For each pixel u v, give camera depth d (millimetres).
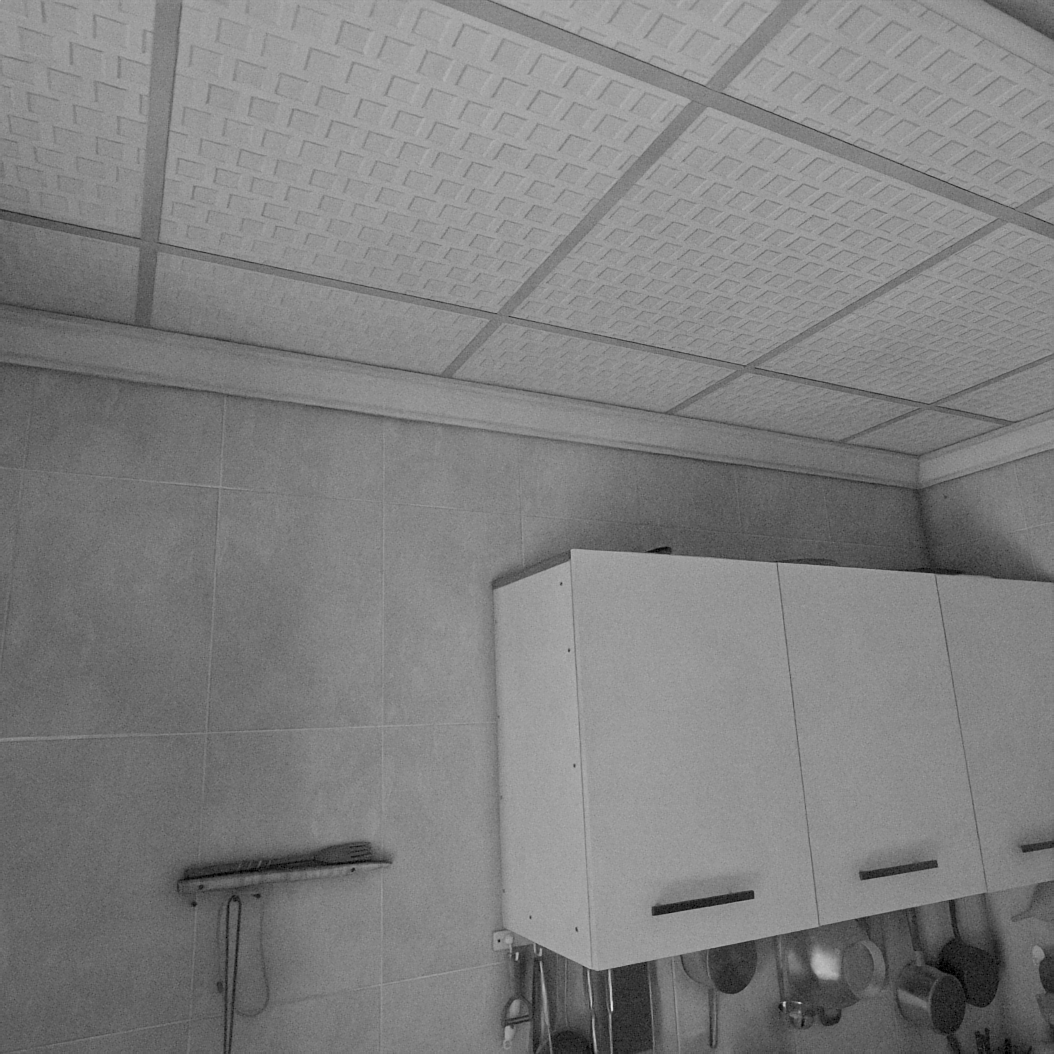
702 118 1024
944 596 1901
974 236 1301
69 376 1488
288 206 1165
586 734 1391
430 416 1793
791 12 871
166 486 1519
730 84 971
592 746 1390
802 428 2163
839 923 1881
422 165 1091
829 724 1646
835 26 894
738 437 2140
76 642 1393
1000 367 1818
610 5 857
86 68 912
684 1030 1733
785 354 1711
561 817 1435
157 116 984
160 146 1034
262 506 1591
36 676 1355
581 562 1469
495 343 1611
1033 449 2193
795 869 1522
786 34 902
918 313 1554
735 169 1123
